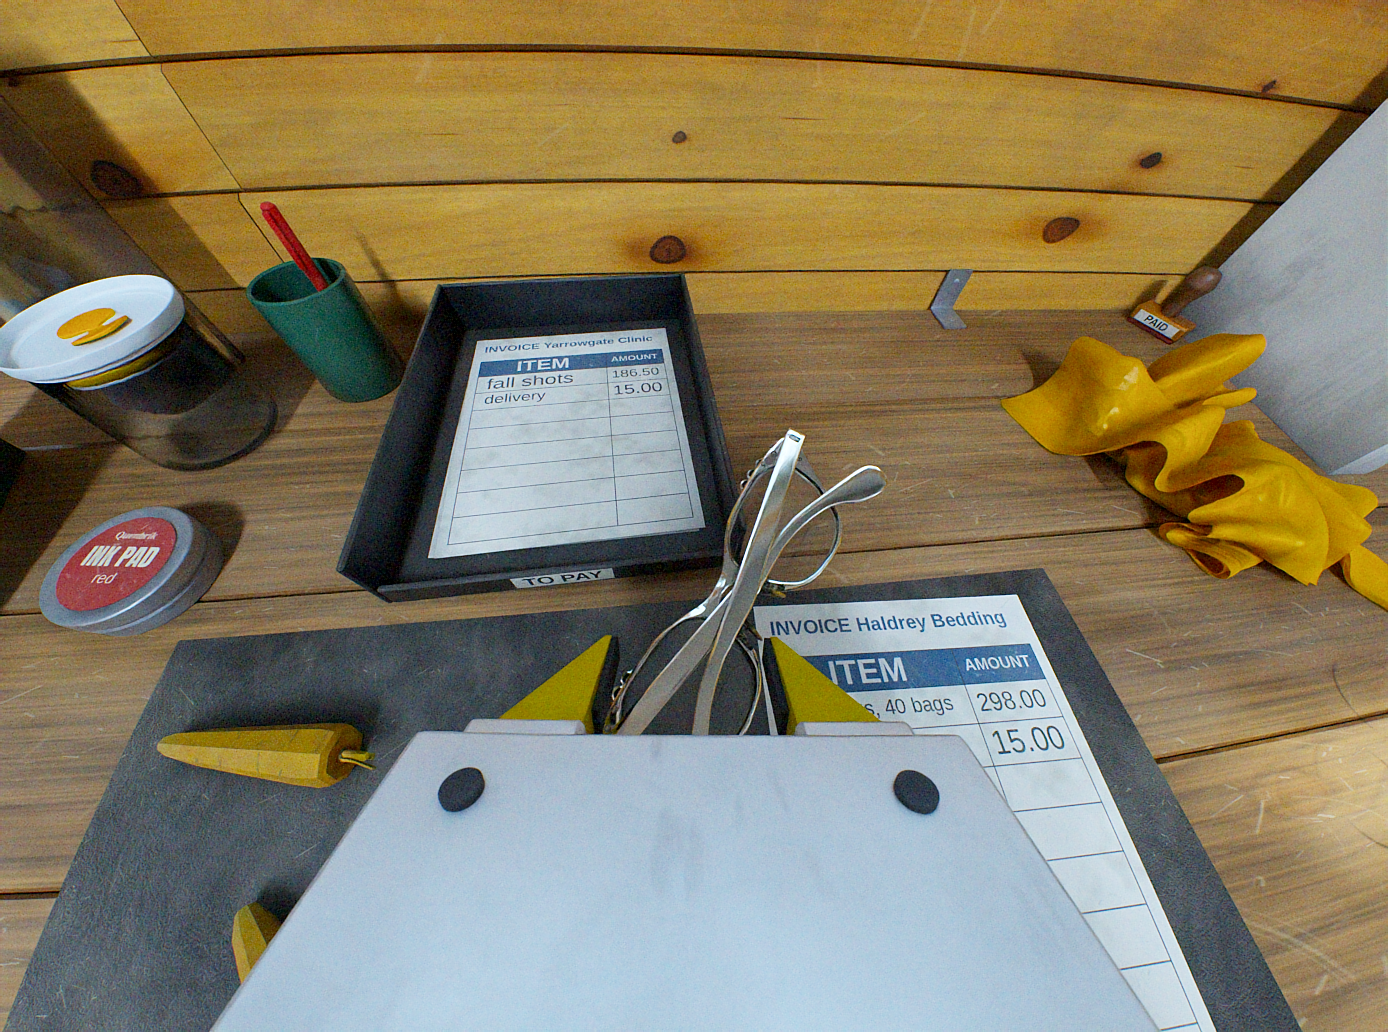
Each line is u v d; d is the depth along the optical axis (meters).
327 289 0.320
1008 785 0.244
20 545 0.298
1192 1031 0.188
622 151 0.362
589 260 0.437
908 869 0.051
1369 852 0.229
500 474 0.345
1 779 0.219
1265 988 0.197
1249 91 0.362
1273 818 0.238
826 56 0.326
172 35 0.268
